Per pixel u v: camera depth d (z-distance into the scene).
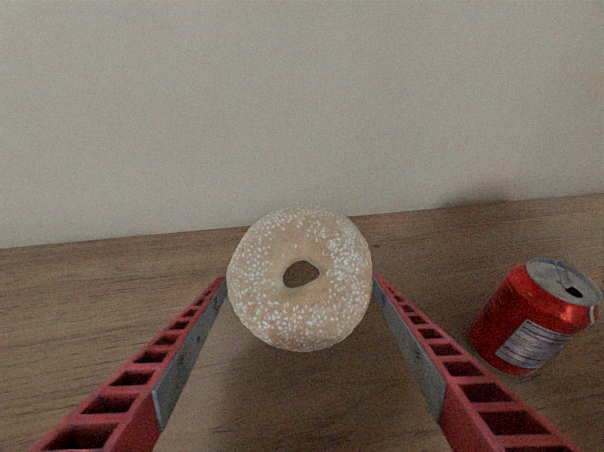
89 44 0.276
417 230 0.462
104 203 0.377
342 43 0.334
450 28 0.355
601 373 0.287
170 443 0.213
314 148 0.407
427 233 0.458
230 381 0.252
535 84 0.439
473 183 0.539
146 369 0.090
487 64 0.398
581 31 0.404
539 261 0.253
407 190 0.505
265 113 0.360
